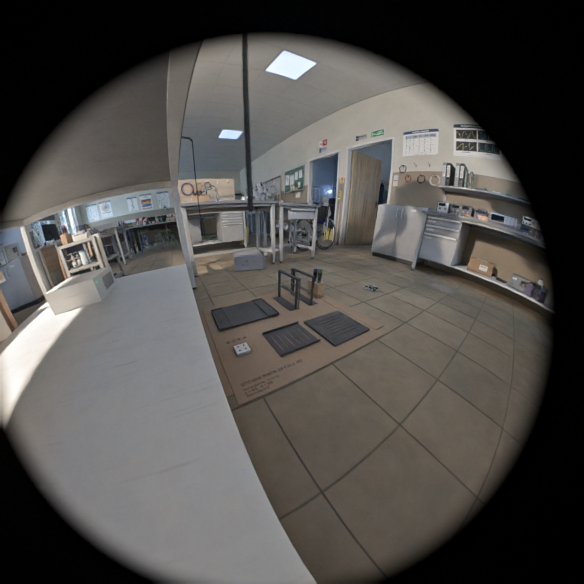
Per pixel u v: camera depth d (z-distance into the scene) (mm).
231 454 242
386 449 402
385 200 3920
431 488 281
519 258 1106
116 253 2018
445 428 410
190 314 637
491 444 306
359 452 409
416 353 725
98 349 459
